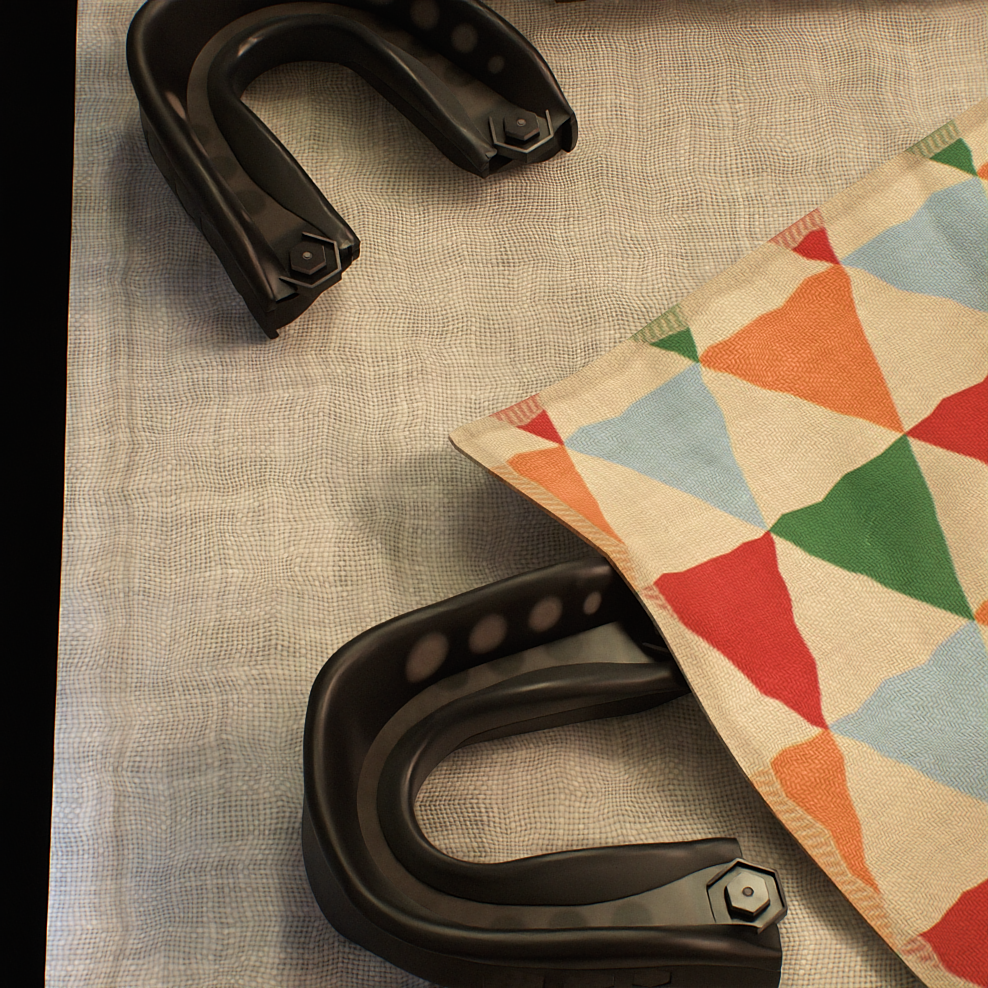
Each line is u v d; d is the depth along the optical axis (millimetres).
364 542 393
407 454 402
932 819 367
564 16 452
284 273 408
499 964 339
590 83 444
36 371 794
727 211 429
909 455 401
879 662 380
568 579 368
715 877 351
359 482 399
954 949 355
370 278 421
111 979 355
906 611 385
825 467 399
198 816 368
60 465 838
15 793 707
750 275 420
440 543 393
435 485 399
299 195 415
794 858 365
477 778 372
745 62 447
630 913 350
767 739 368
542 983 344
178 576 390
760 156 435
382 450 403
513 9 453
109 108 440
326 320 416
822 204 428
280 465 401
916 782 370
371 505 397
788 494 395
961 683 379
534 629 370
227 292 419
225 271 422
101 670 381
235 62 430
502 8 453
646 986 347
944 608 386
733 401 406
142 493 398
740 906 348
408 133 438
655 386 407
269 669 381
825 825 364
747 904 348
